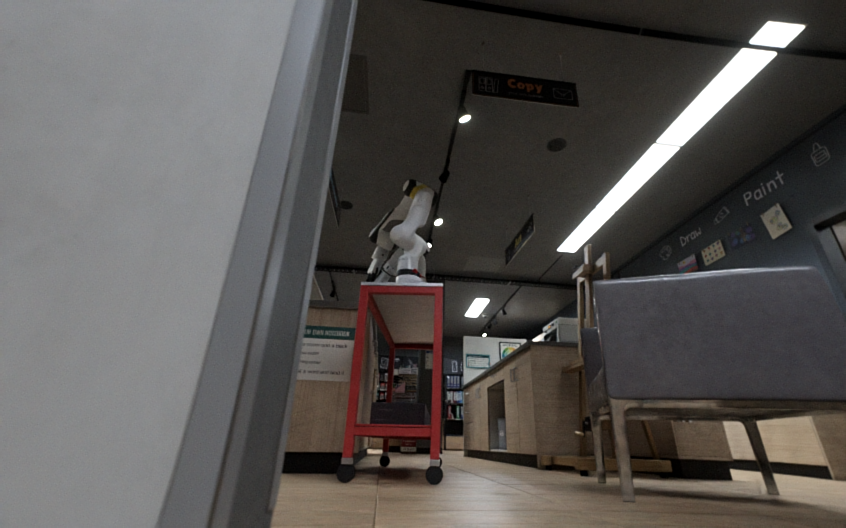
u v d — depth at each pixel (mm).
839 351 1170
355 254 6388
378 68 3197
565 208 5029
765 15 2790
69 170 295
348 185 4671
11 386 238
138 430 237
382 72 3230
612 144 3946
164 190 300
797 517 1058
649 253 5850
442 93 3413
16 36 333
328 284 7630
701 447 2271
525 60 3104
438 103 3515
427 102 3507
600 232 5572
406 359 10447
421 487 1420
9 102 309
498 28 2871
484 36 2928
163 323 263
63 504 220
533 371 2903
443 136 3894
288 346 367
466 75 3211
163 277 274
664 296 1349
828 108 3527
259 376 290
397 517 840
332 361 2127
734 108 3516
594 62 3110
